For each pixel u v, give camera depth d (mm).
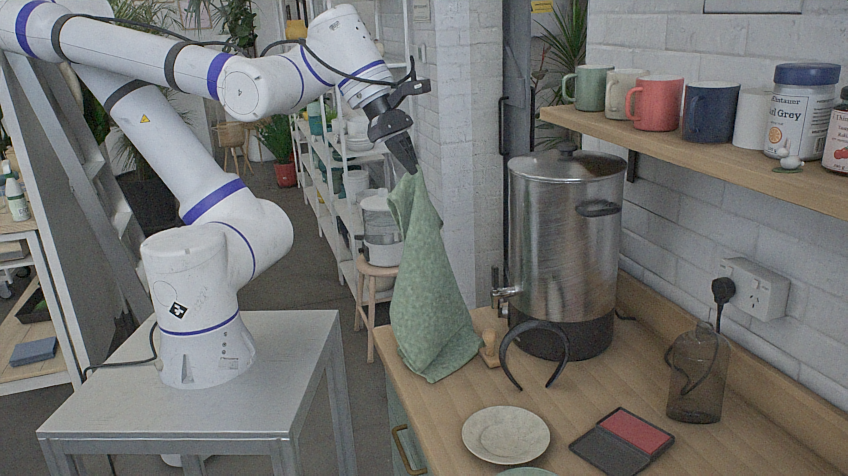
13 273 3780
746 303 1040
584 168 1137
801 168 804
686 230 1224
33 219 2362
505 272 3008
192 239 1172
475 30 2533
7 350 2780
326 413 2579
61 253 2469
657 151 984
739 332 1126
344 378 1534
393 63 2835
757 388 1073
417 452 1234
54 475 1134
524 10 2435
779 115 831
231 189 1320
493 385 1194
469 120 2660
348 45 1077
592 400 1134
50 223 2383
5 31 1135
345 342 3115
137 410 1141
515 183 1189
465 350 1290
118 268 2525
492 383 1201
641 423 1046
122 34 1093
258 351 1316
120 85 1280
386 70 1109
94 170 2557
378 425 2487
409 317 1194
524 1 2423
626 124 1126
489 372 1237
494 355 1262
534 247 1190
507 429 1064
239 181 1354
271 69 1023
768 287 989
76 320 2511
